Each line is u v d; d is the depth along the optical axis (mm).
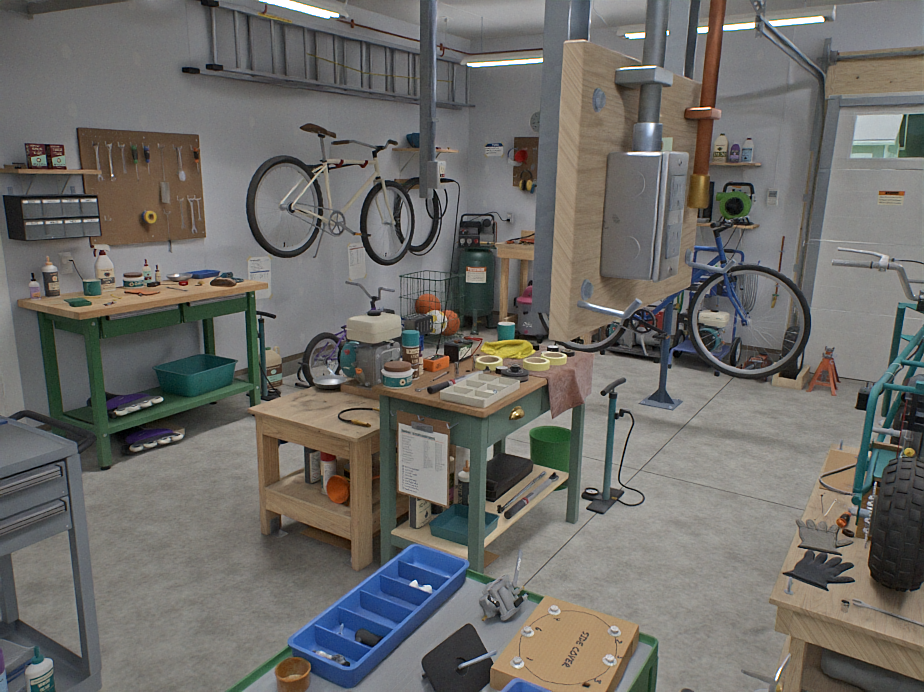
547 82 568
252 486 3662
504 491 3113
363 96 5766
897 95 5239
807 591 2043
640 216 597
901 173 5313
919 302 2442
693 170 783
